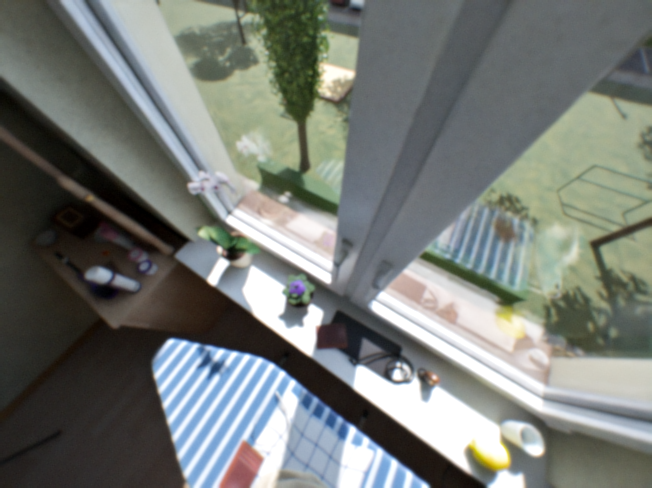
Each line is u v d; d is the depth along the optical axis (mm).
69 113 490
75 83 477
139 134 623
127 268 1001
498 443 612
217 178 493
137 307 944
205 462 619
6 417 1359
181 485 1202
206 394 698
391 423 1321
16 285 1127
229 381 714
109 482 1212
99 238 1067
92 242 1072
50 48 429
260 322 1618
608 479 506
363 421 1309
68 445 1291
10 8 376
